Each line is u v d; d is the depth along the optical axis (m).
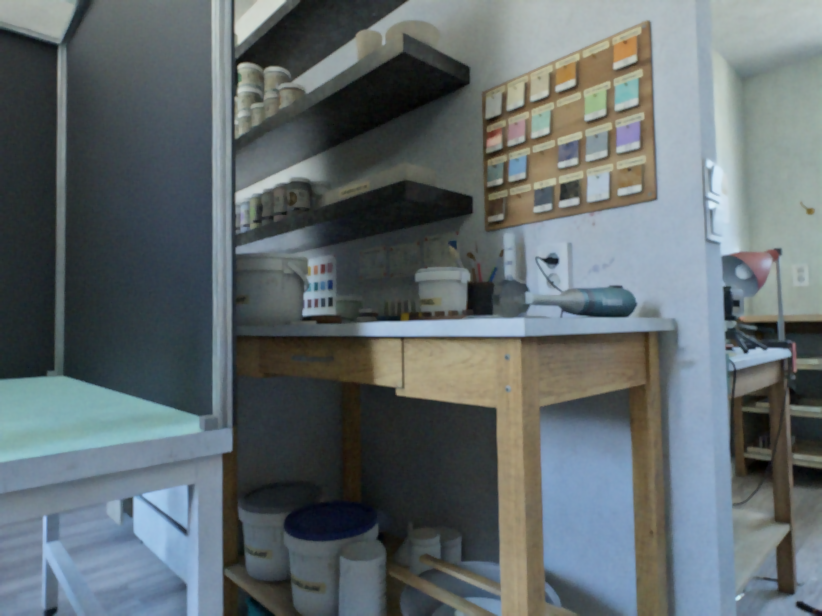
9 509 0.558
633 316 1.122
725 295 1.404
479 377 0.773
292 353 1.165
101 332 1.274
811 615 1.479
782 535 1.529
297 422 1.689
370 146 1.803
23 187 1.584
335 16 1.743
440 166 1.554
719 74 2.996
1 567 1.876
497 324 0.709
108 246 1.237
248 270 1.365
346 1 1.664
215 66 0.740
